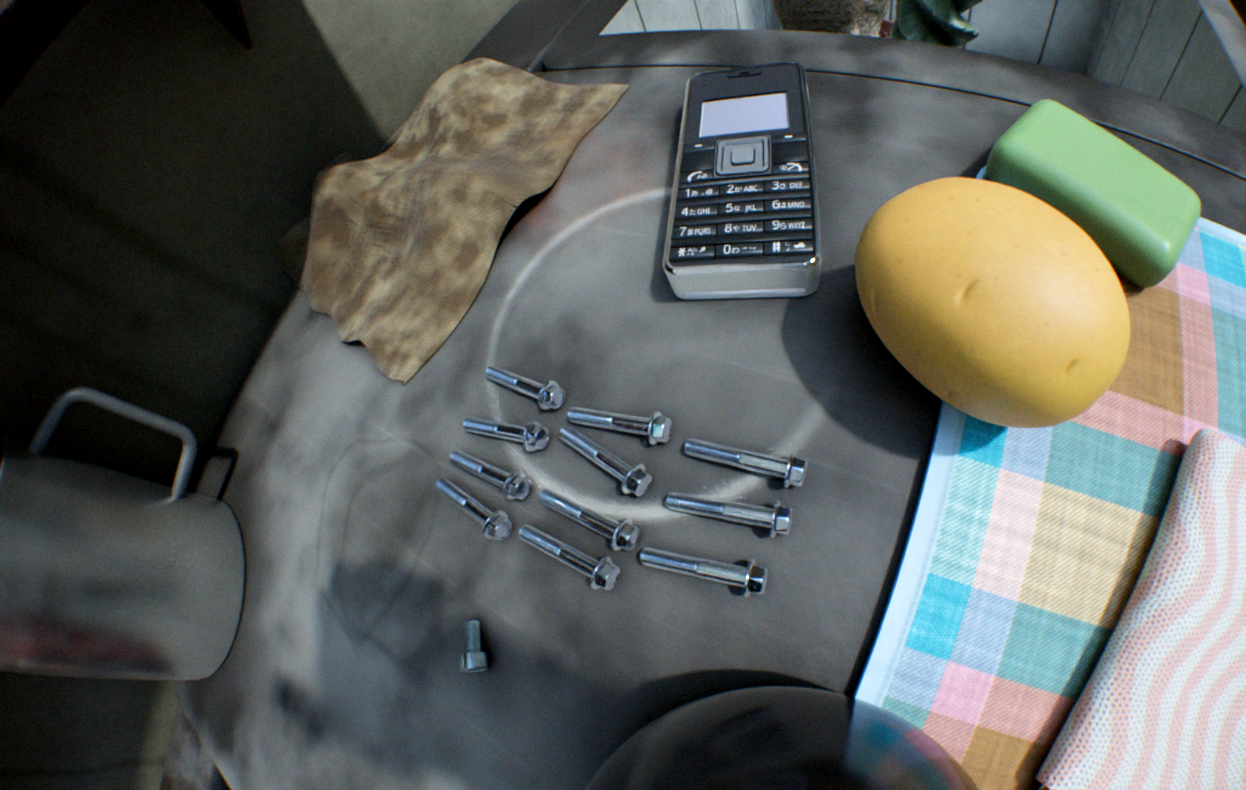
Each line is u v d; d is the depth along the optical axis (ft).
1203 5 0.503
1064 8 1.147
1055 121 0.434
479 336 0.697
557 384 0.601
